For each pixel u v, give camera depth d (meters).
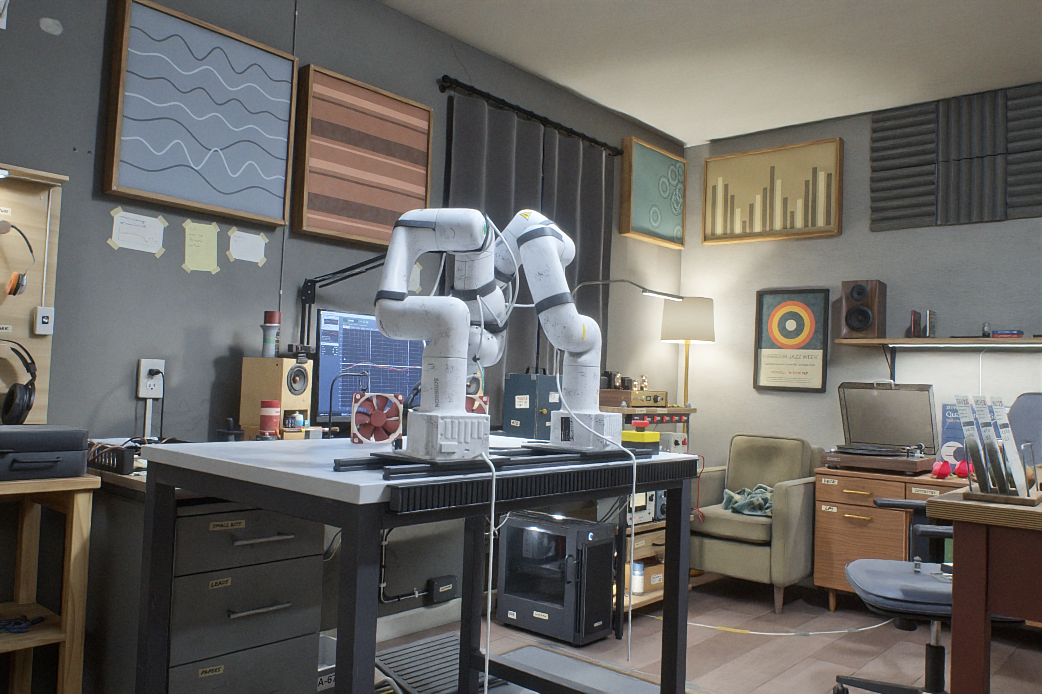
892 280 4.042
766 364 4.443
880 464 3.632
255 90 2.652
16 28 2.177
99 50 2.341
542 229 1.685
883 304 3.978
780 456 4.077
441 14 3.209
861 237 4.155
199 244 2.571
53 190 2.219
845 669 2.974
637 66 3.661
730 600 3.902
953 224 3.873
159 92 2.411
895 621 2.449
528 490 1.453
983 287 3.773
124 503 2.074
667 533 1.950
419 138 3.195
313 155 2.824
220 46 2.561
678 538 1.930
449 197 3.336
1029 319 3.642
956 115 3.866
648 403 3.543
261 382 2.498
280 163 2.726
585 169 4.067
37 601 2.213
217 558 1.967
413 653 2.672
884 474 3.607
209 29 2.530
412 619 3.224
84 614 1.933
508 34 3.373
